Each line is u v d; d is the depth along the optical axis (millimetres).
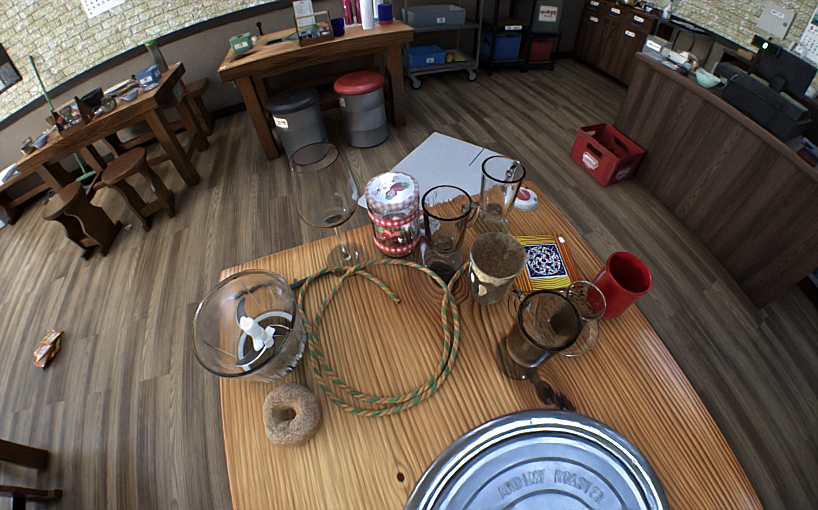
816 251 797
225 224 1614
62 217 1283
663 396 363
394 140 2074
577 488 302
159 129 1490
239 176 1900
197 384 1043
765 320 1092
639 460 309
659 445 321
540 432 358
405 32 1620
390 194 447
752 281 1149
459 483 318
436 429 366
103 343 1122
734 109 1016
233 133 2305
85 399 935
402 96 2011
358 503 307
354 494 314
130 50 1721
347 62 2649
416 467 336
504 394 391
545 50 2856
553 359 418
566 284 476
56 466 717
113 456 808
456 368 418
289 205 1689
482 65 3063
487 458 335
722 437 307
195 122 1984
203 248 1504
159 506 727
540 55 2889
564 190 1717
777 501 587
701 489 270
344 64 2653
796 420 758
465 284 506
